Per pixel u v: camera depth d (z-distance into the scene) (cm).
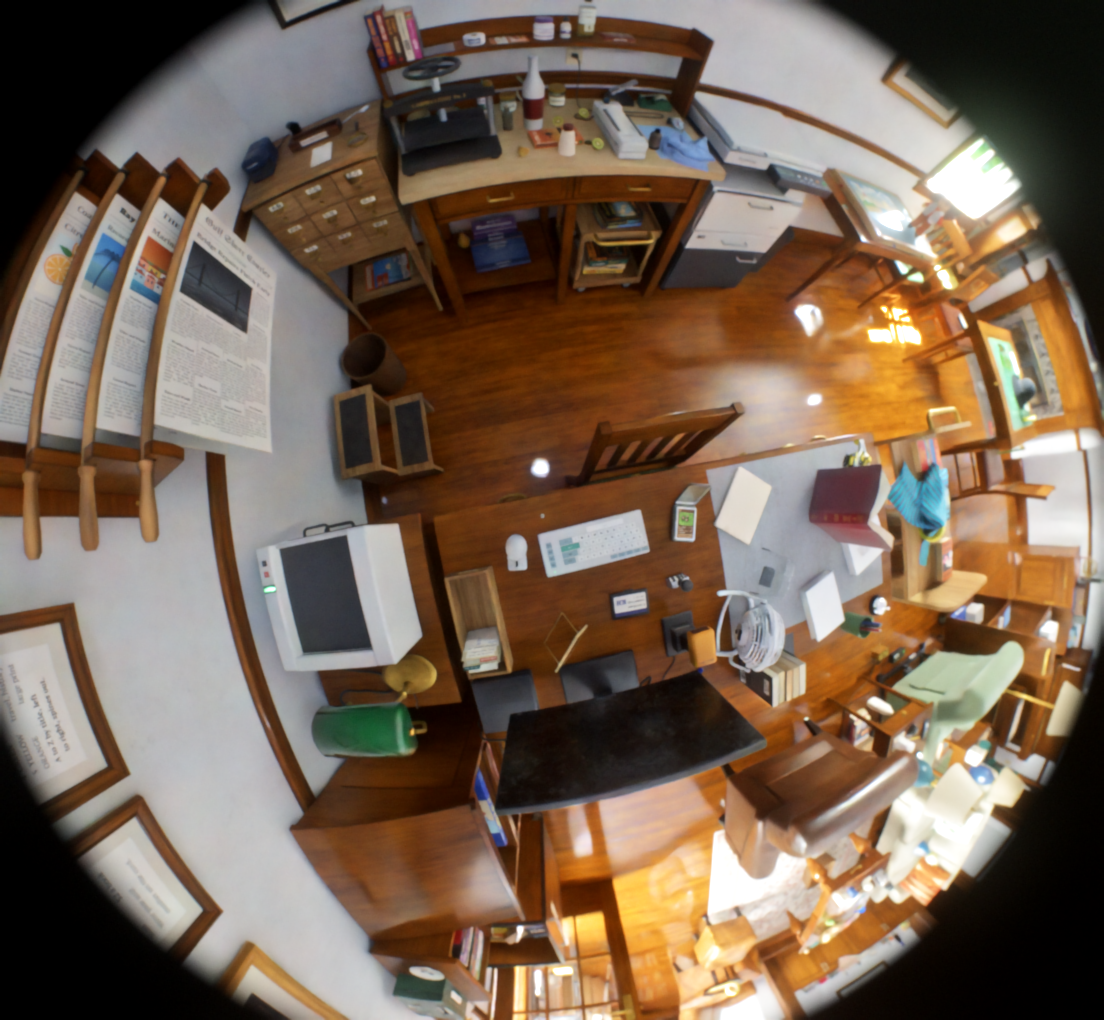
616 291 170.3
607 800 159.1
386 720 53.9
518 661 87.7
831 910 103.6
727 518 88.5
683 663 88.0
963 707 85.6
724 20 38.7
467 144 75.5
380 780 74.2
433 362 167.7
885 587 89.3
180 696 42.1
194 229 35.4
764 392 168.9
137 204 27.4
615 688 85.8
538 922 82.2
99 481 29.7
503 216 150.4
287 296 100.2
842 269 174.4
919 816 112.8
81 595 27.1
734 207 101.2
